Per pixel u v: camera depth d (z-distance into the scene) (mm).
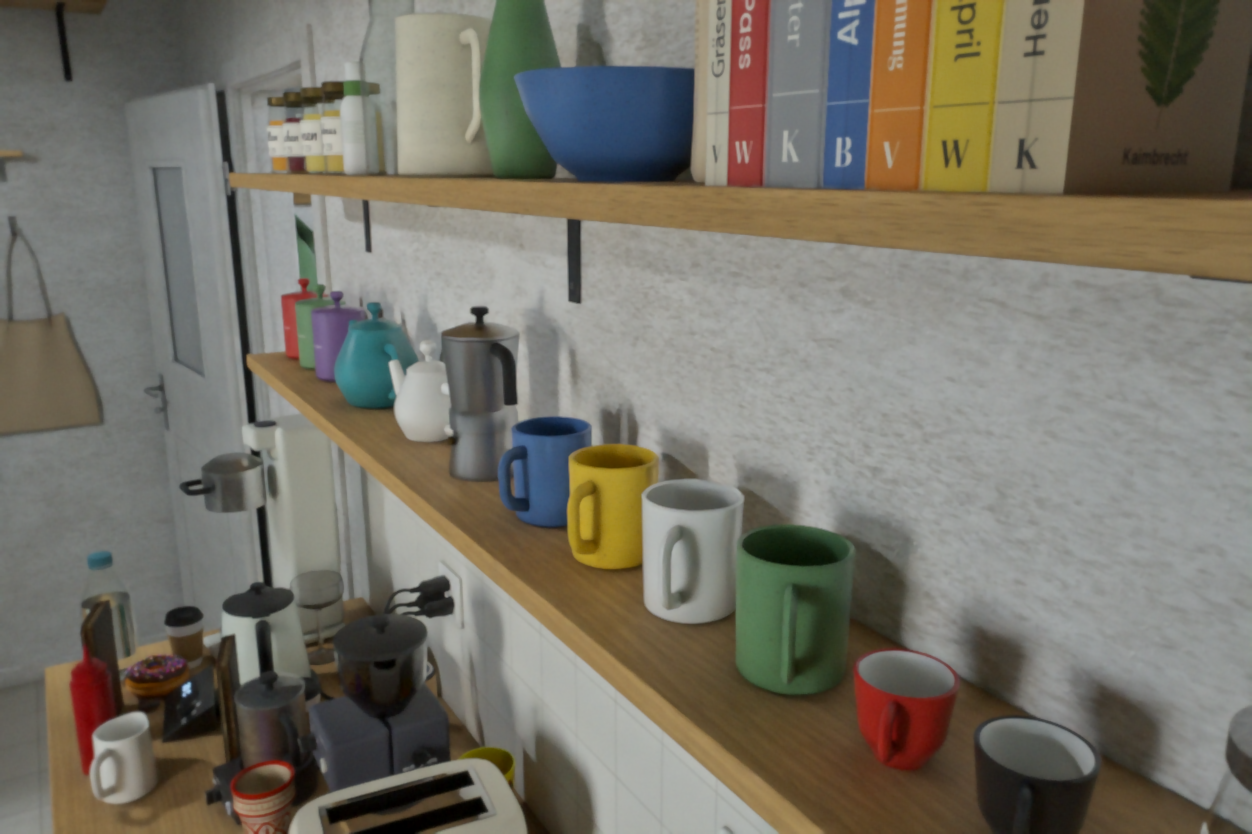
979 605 669
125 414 3503
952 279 653
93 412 3420
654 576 766
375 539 1963
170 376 3338
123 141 3326
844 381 755
